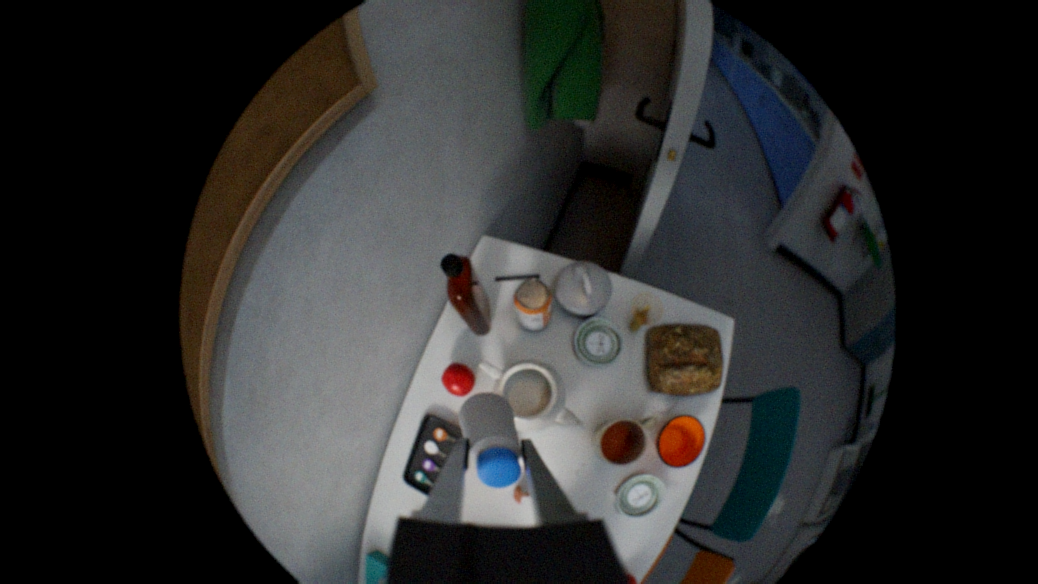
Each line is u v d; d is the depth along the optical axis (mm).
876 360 777
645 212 620
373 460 525
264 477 194
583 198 1655
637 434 488
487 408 296
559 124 991
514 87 566
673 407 544
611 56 893
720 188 1686
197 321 86
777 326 1323
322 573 239
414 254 504
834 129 331
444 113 403
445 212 551
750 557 791
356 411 447
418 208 464
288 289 252
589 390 569
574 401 563
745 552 830
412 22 187
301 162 200
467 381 541
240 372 180
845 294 1203
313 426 332
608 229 1571
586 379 577
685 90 306
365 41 151
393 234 427
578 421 482
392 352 528
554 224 1471
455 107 421
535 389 569
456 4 213
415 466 523
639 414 546
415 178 422
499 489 507
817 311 1328
